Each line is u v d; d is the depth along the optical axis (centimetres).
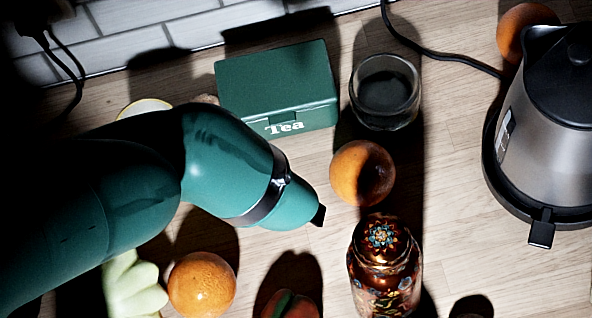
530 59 103.9
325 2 123.2
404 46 123.3
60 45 119.2
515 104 100.2
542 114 95.2
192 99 119.9
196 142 74.4
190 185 75.3
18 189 63.3
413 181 115.8
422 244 112.5
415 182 115.7
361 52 123.6
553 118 94.3
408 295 97.8
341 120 120.1
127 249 69.3
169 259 115.2
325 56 115.4
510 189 110.8
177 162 74.7
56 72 124.6
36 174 65.4
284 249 114.1
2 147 110.7
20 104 126.1
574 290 108.5
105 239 66.2
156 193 69.0
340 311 110.4
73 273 65.4
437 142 117.5
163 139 75.7
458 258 111.4
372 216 91.6
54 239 62.6
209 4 118.1
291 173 82.1
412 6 125.5
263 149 79.4
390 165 110.6
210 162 74.7
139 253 116.0
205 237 115.8
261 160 78.7
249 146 77.6
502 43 116.2
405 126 117.7
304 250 113.8
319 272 112.5
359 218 114.6
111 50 122.4
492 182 112.2
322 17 126.5
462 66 121.2
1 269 59.5
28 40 116.8
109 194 66.4
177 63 126.0
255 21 123.6
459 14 124.3
